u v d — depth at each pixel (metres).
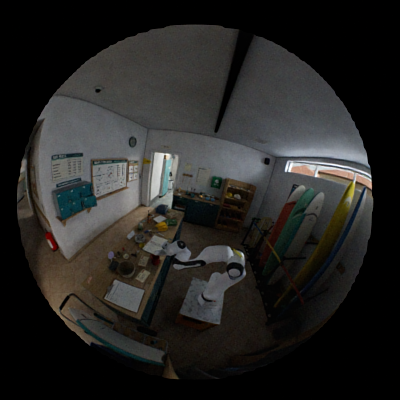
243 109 1.092
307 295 0.693
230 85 0.649
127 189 2.903
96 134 1.326
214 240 2.955
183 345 0.637
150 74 0.602
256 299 1.367
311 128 0.721
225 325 0.956
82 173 1.301
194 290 0.915
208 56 0.367
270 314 1.023
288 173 2.294
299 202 1.394
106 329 0.392
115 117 1.577
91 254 1.479
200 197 3.370
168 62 0.452
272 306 1.168
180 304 1.234
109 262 0.801
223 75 0.572
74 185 1.129
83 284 0.474
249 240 3.205
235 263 0.533
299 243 1.345
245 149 2.957
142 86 0.806
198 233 3.133
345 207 0.560
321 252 0.771
